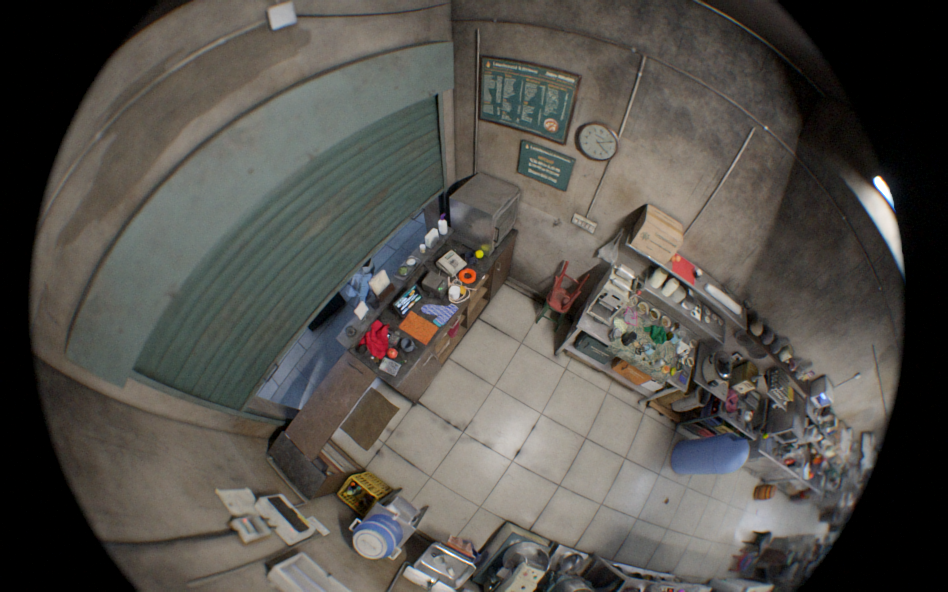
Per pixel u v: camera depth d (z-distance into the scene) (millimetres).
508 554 1494
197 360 945
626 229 1881
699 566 1343
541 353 3010
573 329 2823
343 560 1010
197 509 518
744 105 584
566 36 949
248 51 461
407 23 951
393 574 1142
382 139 1458
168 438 689
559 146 1682
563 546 1803
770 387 1425
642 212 1670
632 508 2051
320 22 605
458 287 2224
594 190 1805
